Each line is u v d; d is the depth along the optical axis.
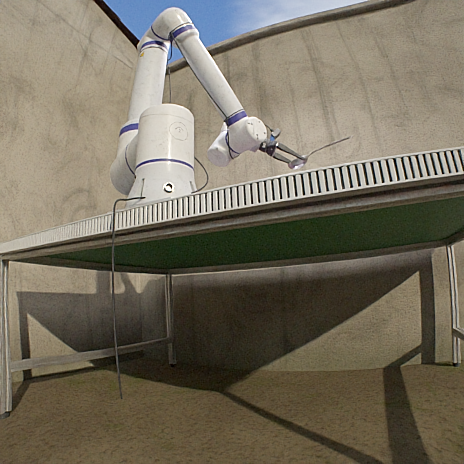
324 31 2.022
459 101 1.493
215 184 2.225
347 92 1.873
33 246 0.805
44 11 1.637
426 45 1.630
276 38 2.214
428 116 1.588
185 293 2.187
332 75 1.941
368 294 1.627
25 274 1.478
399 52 1.720
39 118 1.644
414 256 1.536
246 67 2.293
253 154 2.124
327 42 1.996
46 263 1.243
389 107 1.722
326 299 1.736
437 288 1.437
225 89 1.018
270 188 0.488
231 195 0.521
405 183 0.398
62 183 1.820
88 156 2.054
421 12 1.672
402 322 1.501
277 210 0.520
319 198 0.466
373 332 1.570
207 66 0.993
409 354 1.440
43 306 1.555
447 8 1.595
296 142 1.991
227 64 2.390
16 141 1.481
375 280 1.623
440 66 1.571
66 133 1.866
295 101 2.043
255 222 0.540
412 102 1.649
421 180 0.384
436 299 1.429
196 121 2.418
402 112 1.677
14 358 1.288
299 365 1.730
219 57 2.449
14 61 1.442
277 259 1.740
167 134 0.728
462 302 1.348
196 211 0.544
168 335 2.035
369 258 1.661
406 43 1.700
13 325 1.333
